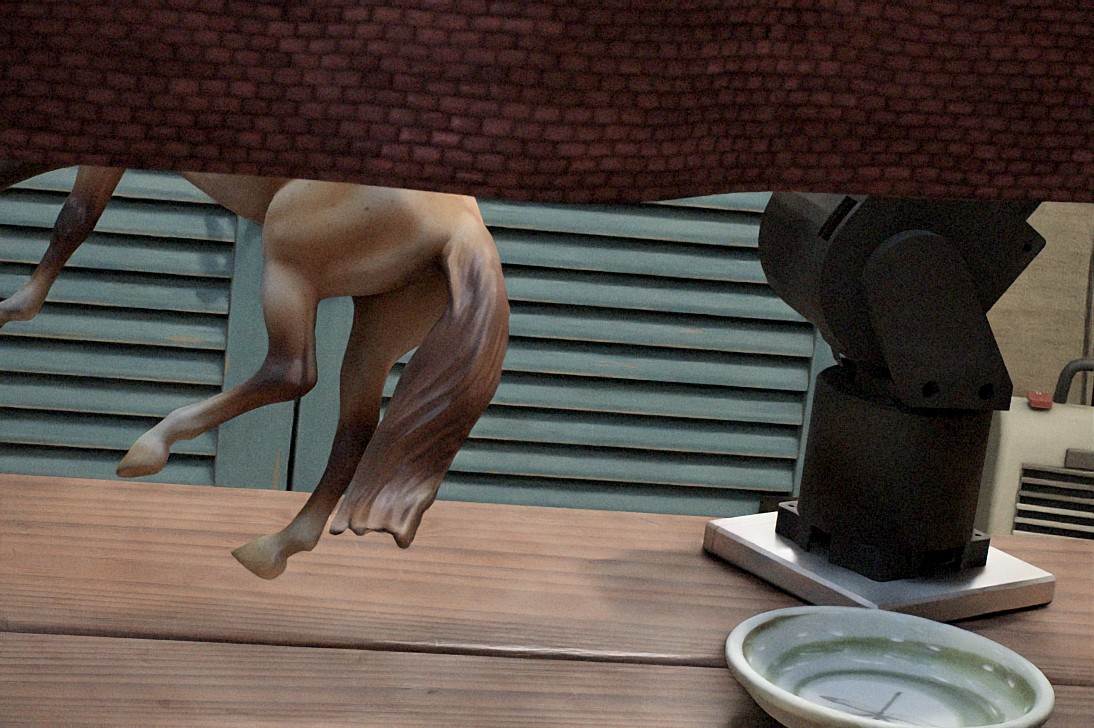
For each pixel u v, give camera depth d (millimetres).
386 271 693
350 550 874
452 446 678
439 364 681
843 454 875
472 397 678
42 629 780
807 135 344
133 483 914
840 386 882
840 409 874
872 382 880
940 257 835
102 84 316
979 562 899
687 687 790
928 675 794
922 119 345
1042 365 2686
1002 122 347
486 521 920
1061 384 2425
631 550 908
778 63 340
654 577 883
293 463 2150
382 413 2153
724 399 2199
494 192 323
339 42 318
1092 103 351
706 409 2192
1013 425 2375
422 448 675
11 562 826
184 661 764
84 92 315
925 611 862
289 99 321
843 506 878
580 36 319
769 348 2186
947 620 871
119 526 870
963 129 346
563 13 317
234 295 2099
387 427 678
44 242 2073
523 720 751
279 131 322
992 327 2666
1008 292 2658
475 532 907
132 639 776
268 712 735
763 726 768
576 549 902
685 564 900
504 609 837
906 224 839
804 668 788
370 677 769
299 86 320
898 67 342
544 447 2190
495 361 683
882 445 867
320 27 317
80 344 2105
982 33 342
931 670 795
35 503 882
